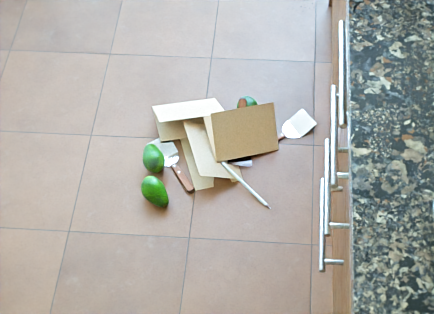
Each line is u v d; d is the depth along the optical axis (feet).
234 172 6.476
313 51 7.387
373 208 2.810
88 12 7.785
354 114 3.072
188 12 7.748
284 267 6.032
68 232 6.271
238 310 5.828
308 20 7.636
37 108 7.056
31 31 7.646
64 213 6.379
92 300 5.908
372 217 2.788
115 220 6.326
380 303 2.589
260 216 6.313
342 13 5.660
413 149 2.962
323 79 7.174
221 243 6.173
